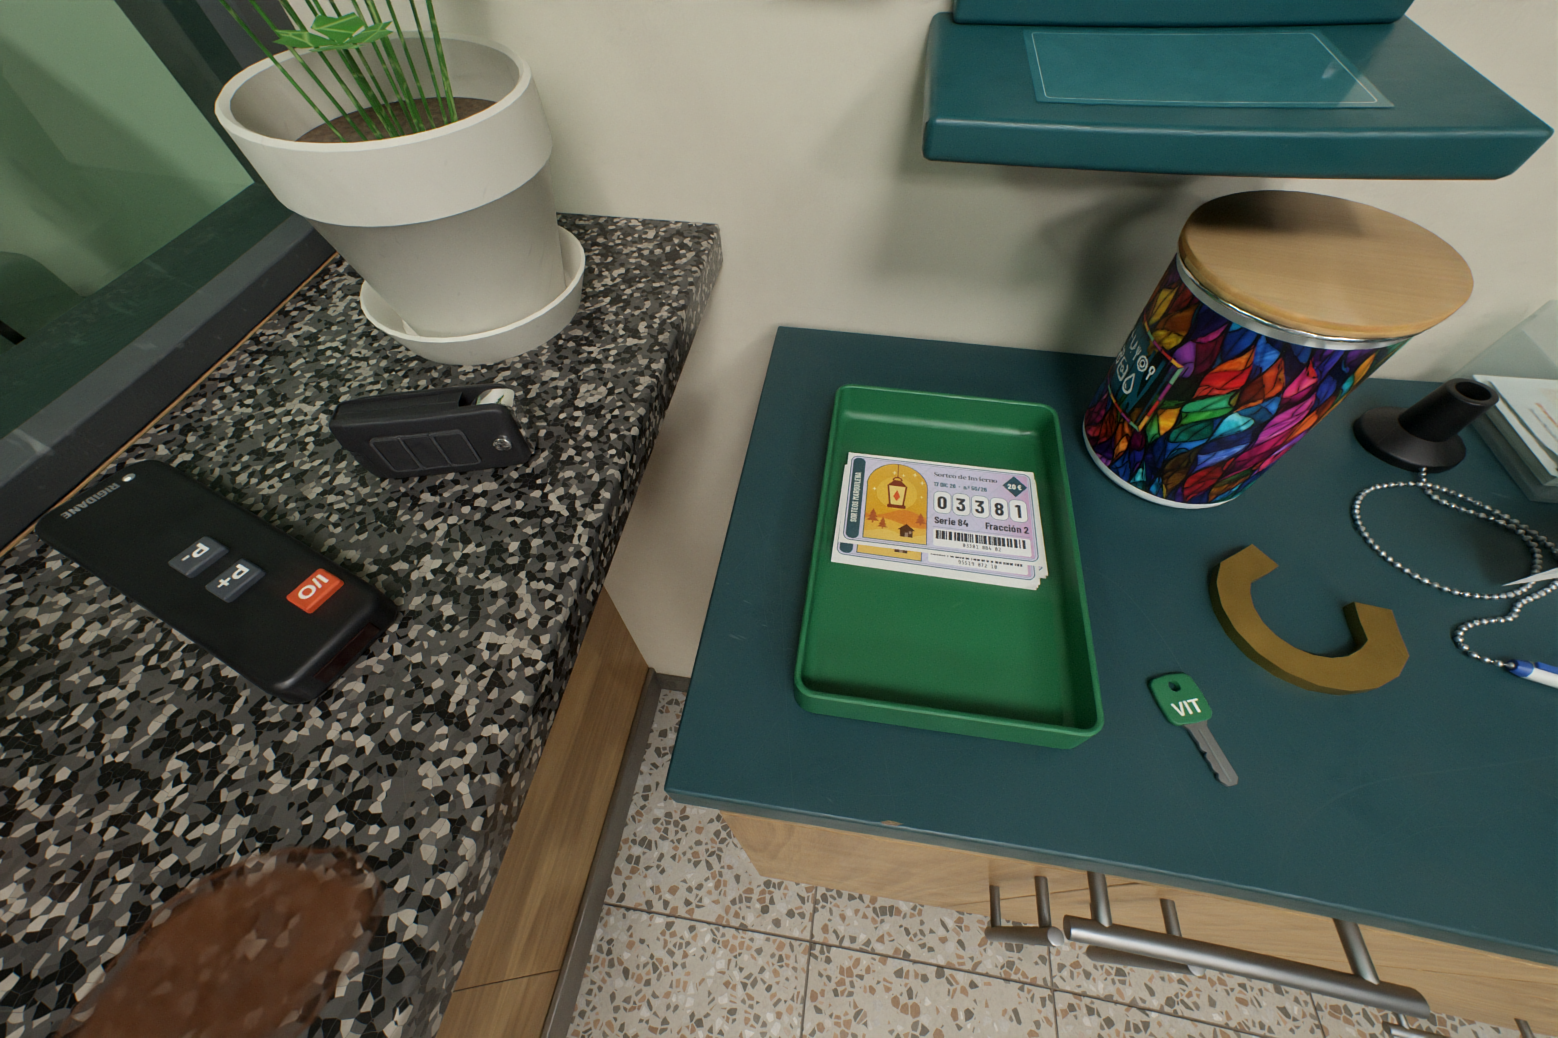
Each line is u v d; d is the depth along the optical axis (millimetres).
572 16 319
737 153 363
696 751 272
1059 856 248
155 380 296
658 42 322
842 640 298
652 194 392
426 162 234
